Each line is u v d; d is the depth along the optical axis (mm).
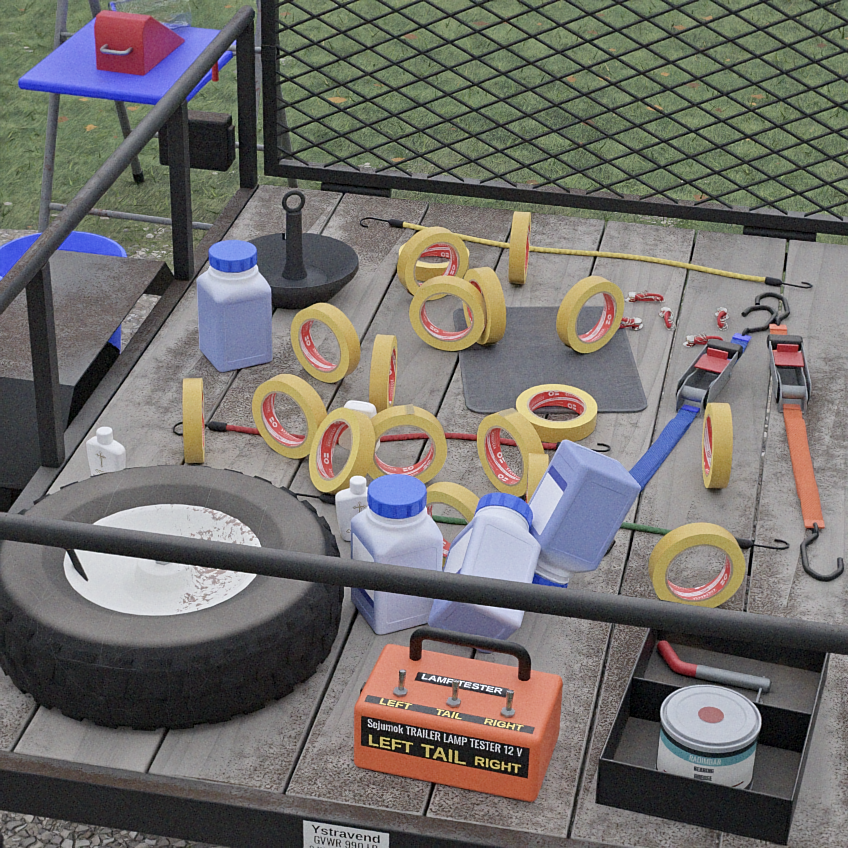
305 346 2858
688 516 2569
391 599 2313
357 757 2119
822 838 2052
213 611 2173
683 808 2057
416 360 2913
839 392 2857
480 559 2269
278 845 2091
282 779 2112
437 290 2886
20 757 2134
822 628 1834
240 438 2712
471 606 2241
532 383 2853
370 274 3152
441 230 3037
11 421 2741
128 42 3769
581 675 2277
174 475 2410
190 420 2584
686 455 2699
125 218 4051
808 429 2766
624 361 2915
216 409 2795
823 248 3271
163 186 4485
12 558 2252
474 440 2721
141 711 2140
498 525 2304
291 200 3388
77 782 2105
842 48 3138
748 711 2089
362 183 3420
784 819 2025
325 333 2978
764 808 2026
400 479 2312
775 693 2252
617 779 2066
